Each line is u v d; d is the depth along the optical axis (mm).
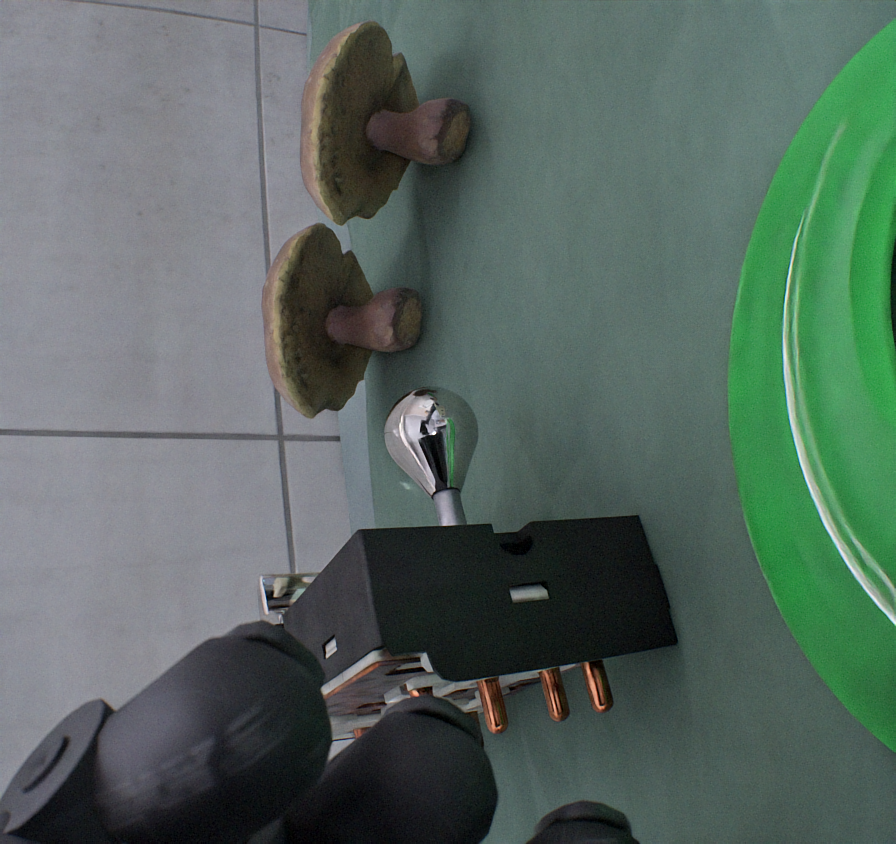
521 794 173
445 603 117
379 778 64
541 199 174
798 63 109
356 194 203
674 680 132
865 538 91
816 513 98
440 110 188
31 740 257
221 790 53
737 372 114
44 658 270
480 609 119
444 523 147
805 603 99
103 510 299
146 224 350
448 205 213
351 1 288
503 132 189
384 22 257
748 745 116
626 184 147
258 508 326
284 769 55
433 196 222
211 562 310
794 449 102
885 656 86
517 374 181
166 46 392
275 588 178
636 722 140
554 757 162
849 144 95
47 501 291
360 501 266
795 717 108
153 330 334
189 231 358
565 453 164
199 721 54
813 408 100
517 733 176
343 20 295
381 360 249
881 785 92
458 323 207
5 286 312
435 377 218
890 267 95
